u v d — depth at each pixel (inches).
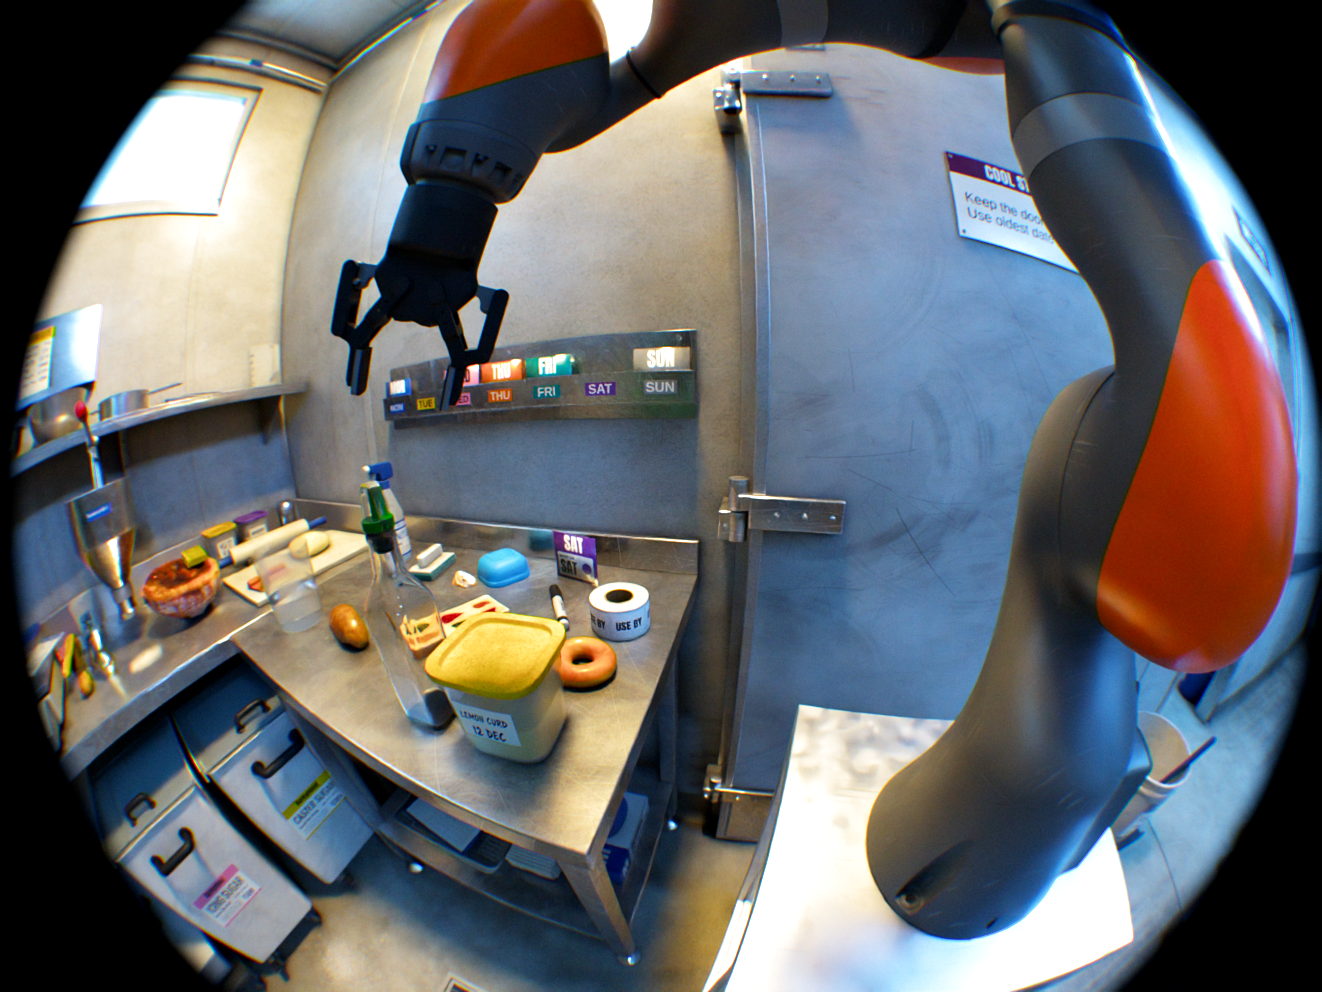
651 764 39.29
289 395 37.98
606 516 31.23
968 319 17.90
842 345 20.51
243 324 28.99
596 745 14.38
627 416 28.33
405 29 17.57
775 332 21.22
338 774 22.06
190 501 25.05
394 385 31.43
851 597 24.74
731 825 35.03
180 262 15.12
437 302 8.96
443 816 27.20
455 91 5.09
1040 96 2.37
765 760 30.82
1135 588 3.74
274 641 17.31
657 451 28.75
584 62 5.88
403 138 24.30
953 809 7.51
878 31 4.10
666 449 28.55
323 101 22.61
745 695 28.97
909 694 25.78
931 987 3.74
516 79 5.38
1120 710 4.83
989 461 19.96
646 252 24.58
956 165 14.44
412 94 22.13
